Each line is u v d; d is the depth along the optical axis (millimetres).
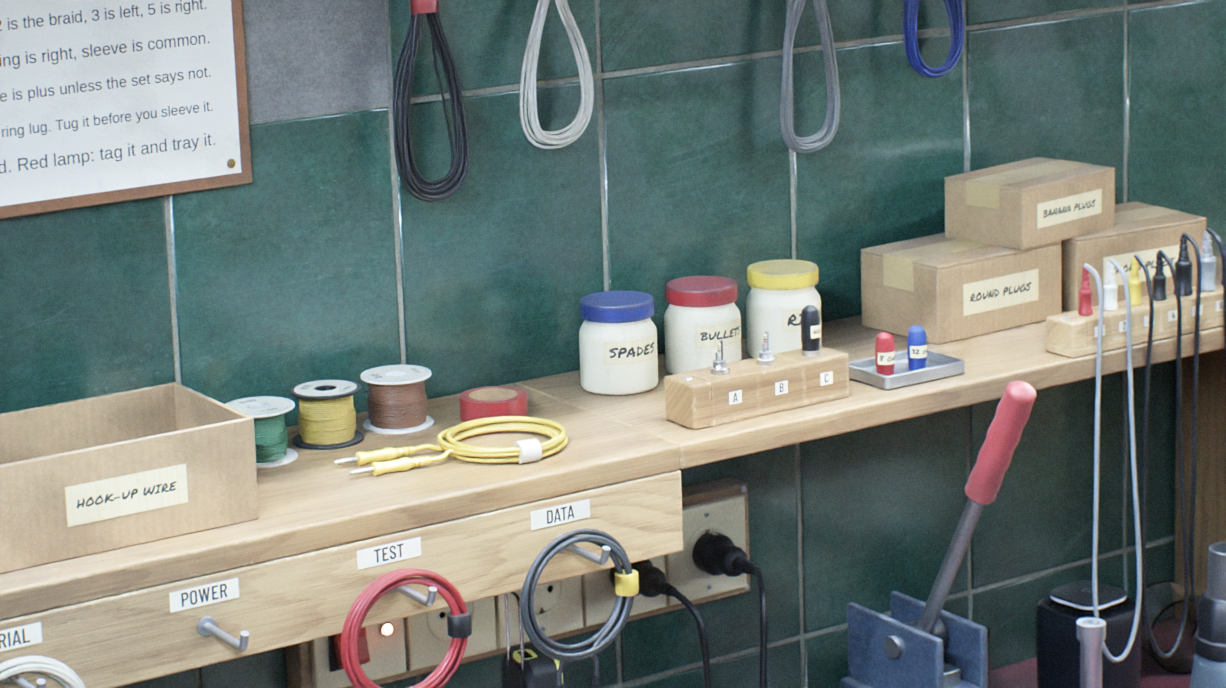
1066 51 2649
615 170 2390
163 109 2145
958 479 2654
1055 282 2505
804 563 2566
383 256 2278
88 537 1934
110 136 2125
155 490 1956
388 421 2216
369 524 2014
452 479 2085
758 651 2553
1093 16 2662
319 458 2153
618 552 2106
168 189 2158
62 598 1891
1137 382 2764
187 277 2185
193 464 1970
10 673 1852
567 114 2355
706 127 2435
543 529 2097
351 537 2008
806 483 2553
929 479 2634
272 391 2241
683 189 2431
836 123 2477
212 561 1949
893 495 2612
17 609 1875
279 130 2211
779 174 2486
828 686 2603
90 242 2136
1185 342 2437
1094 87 2675
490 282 2337
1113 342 2391
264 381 2235
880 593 2621
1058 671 2566
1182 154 2752
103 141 2122
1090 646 2348
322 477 2102
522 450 2112
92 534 1935
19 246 2106
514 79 2321
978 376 2324
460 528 2057
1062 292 2535
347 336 2271
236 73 2175
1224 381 2728
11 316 2110
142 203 2155
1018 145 2634
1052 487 2722
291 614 1990
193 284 2189
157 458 1954
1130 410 2409
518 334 2360
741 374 2215
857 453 2581
